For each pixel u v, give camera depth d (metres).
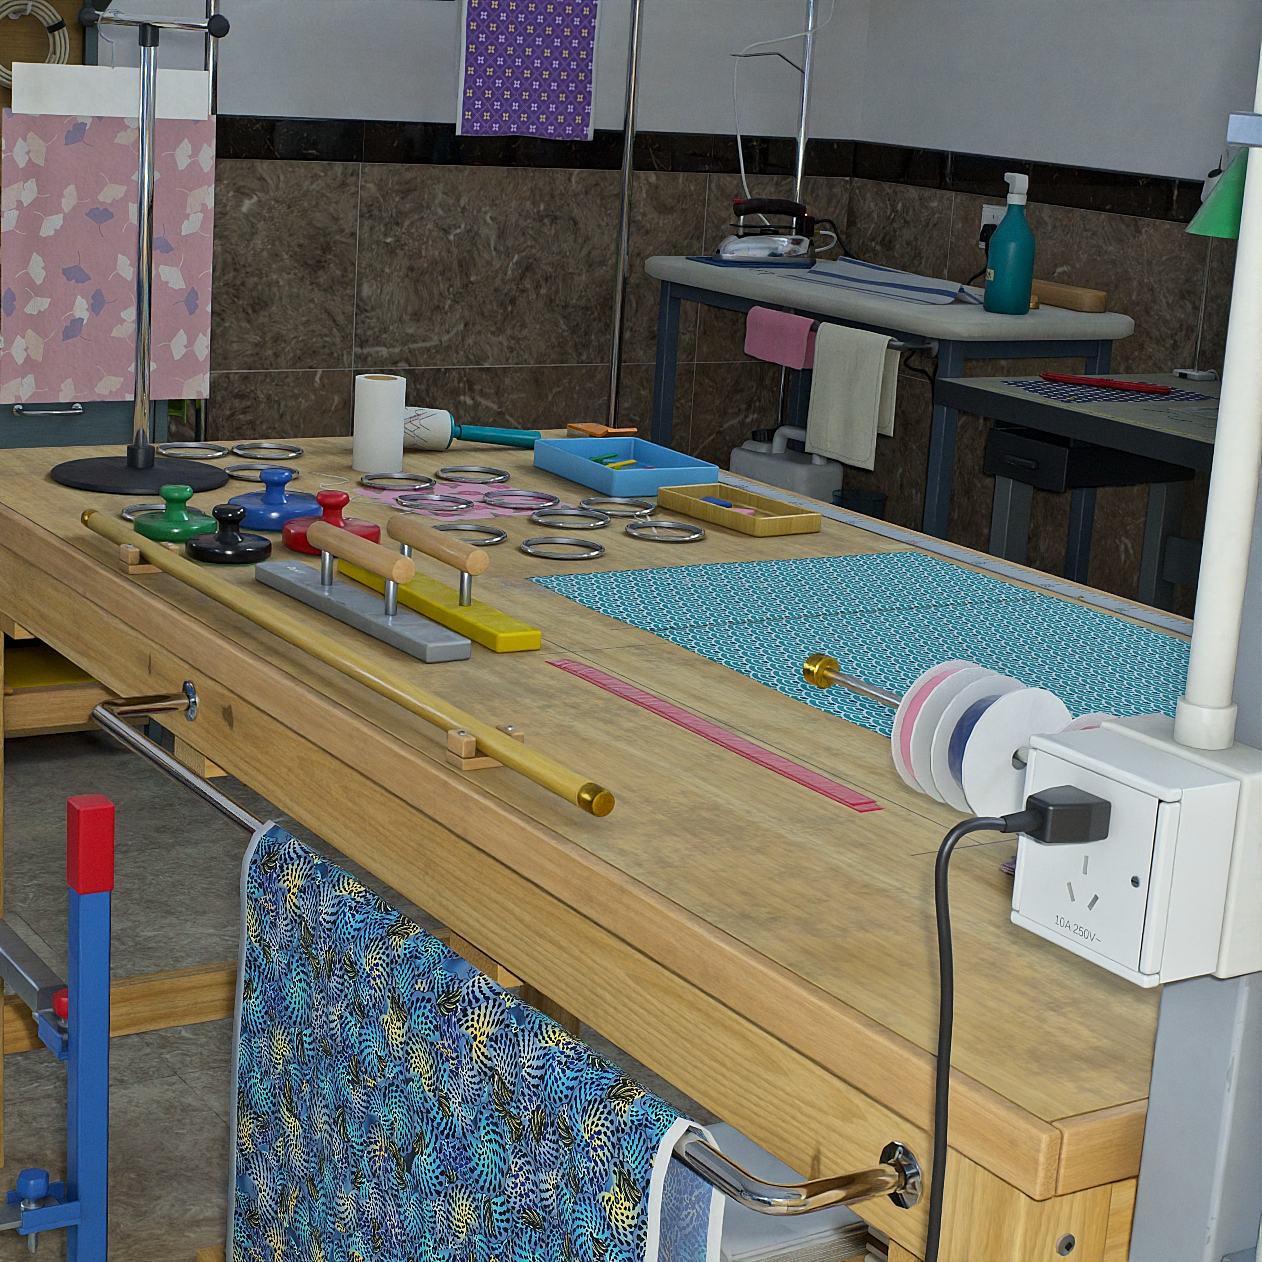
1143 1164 1.124
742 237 4.815
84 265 2.533
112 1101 2.923
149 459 2.501
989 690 1.356
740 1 5.068
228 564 2.148
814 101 5.224
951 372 4.170
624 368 5.101
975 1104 1.153
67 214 2.510
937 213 5.074
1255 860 1.017
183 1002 2.826
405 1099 1.523
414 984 1.502
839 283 4.542
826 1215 2.266
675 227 5.088
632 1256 1.308
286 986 1.671
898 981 1.287
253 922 1.708
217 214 4.546
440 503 2.486
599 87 4.938
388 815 1.750
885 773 1.657
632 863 1.444
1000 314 4.206
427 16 4.701
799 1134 1.346
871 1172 1.251
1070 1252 1.186
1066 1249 1.179
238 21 4.501
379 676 1.731
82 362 2.556
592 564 2.249
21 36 4.246
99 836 1.750
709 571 2.250
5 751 4.253
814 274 4.643
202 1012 2.842
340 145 4.634
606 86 4.946
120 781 4.131
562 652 1.923
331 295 4.708
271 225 4.608
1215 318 4.436
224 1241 2.608
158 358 2.601
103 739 4.360
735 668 1.907
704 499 2.554
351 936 1.575
